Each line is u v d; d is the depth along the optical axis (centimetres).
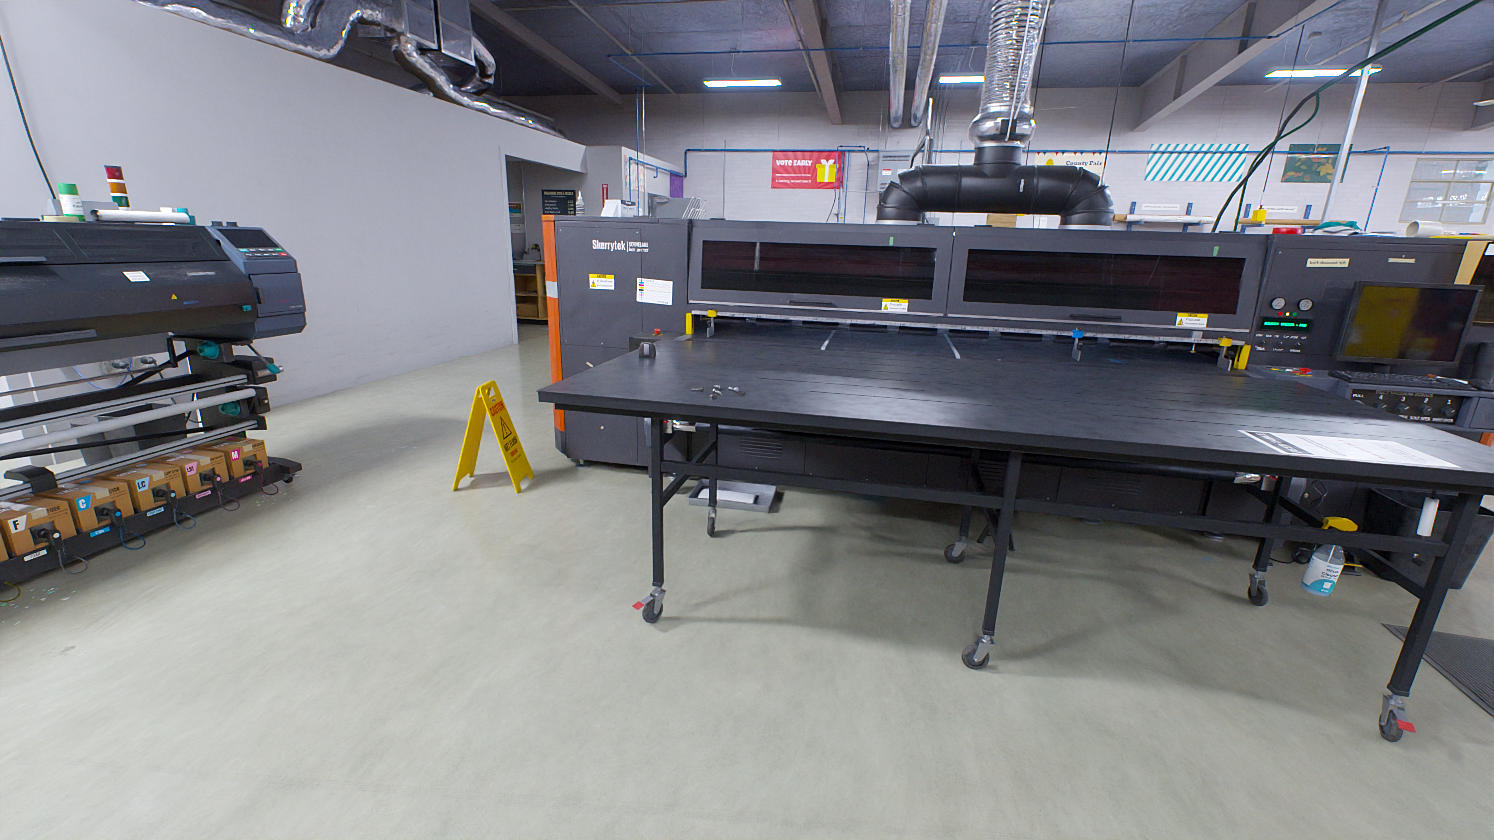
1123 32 857.7
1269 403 232.1
